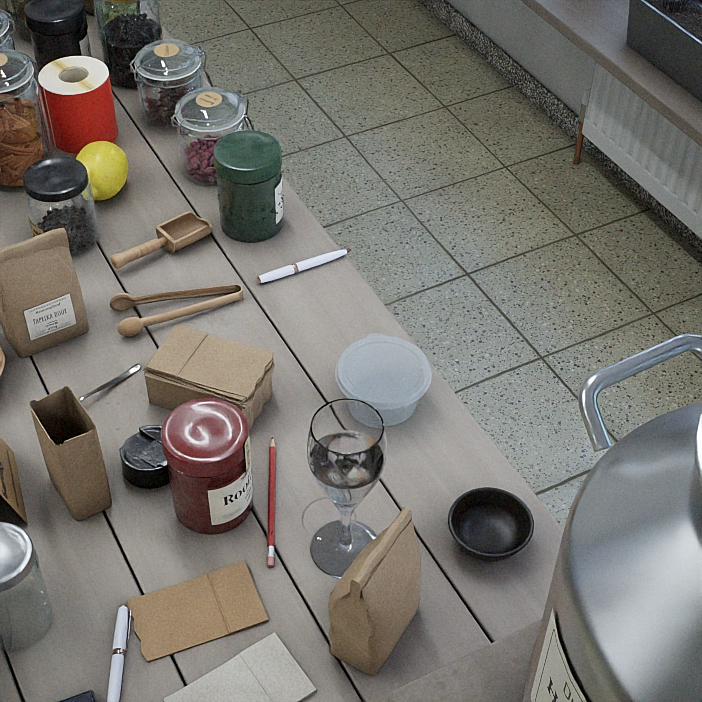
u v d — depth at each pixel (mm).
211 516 1226
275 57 3314
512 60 3183
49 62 1798
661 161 2613
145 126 1772
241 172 1498
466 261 2711
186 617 1178
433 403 1385
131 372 1413
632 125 2655
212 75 3247
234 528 1257
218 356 1347
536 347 2518
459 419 1368
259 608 1184
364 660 1114
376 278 2668
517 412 2388
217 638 1163
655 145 2613
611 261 2715
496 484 1301
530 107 3150
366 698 1120
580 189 2903
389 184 2911
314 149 3010
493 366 2478
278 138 3043
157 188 1667
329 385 1404
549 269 2694
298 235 1597
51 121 1696
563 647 573
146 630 1167
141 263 1554
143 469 1272
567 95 3020
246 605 1186
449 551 1239
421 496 1289
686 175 2544
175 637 1162
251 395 1311
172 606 1187
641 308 2605
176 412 1208
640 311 2599
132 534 1251
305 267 1541
